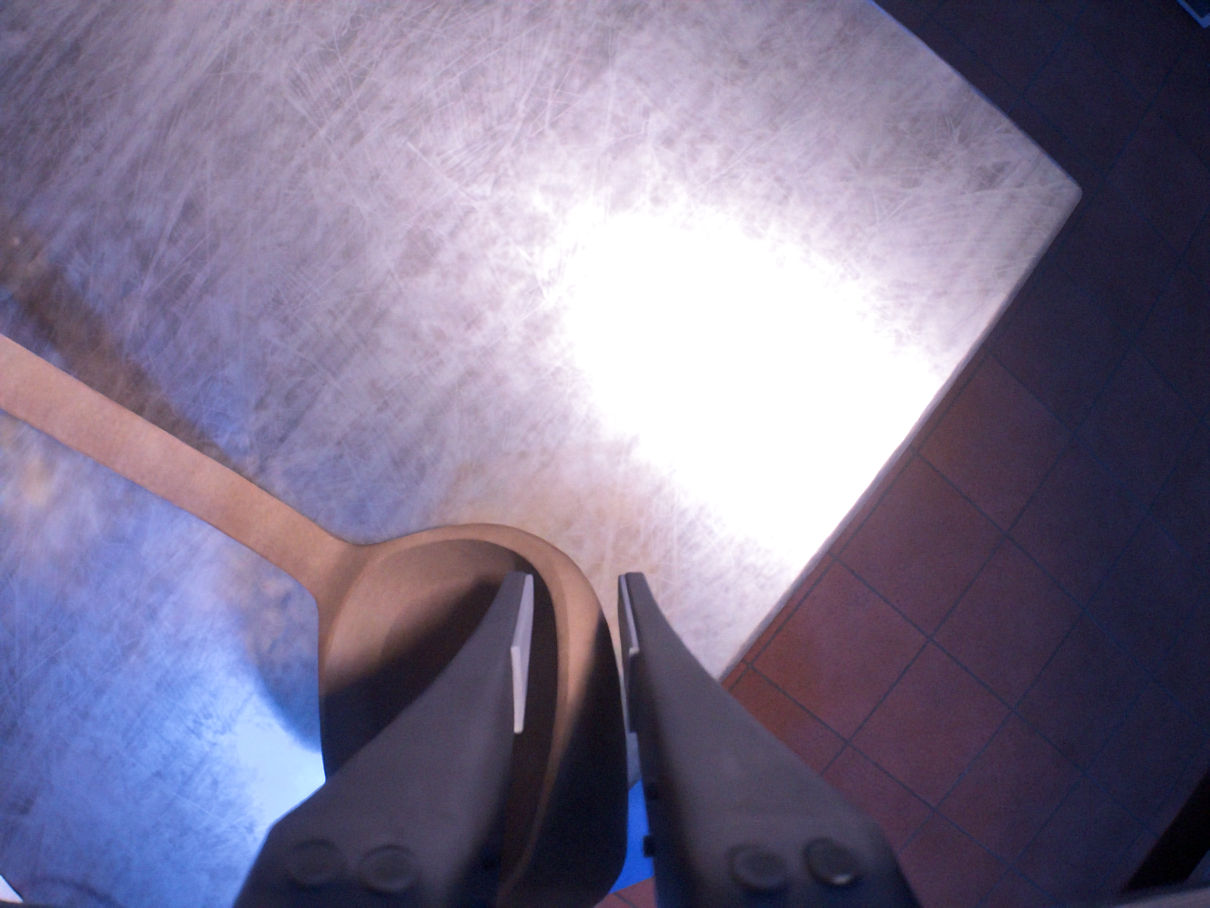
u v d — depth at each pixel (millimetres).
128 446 169
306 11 185
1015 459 1101
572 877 100
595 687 114
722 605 189
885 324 192
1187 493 1119
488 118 187
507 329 187
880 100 193
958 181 194
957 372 193
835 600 1083
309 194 184
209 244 183
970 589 1095
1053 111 1115
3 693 178
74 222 181
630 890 1062
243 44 184
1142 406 1116
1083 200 1115
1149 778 1111
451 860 57
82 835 178
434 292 186
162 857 180
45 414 160
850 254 192
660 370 188
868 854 57
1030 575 1101
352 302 185
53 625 179
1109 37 1125
